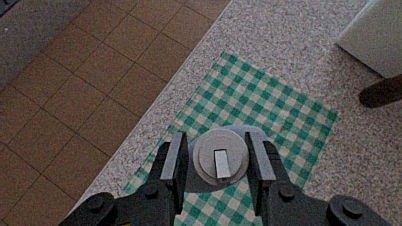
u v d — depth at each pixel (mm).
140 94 1382
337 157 412
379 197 391
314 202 74
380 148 417
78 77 1413
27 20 1289
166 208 70
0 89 1378
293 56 476
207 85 453
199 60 471
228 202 386
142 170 401
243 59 472
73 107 1352
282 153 412
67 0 1438
